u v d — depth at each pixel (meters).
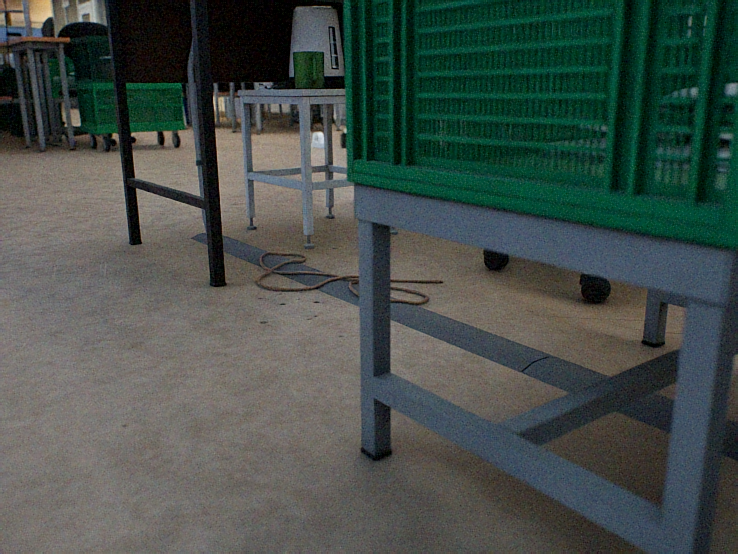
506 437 0.618
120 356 1.087
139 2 1.766
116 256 1.740
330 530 0.655
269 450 0.800
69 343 1.145
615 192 0.470
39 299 1.389
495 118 0.549
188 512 0.685
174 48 1.842
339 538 0.643
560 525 0.658
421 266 1.611
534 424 0.641
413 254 1.727
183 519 0.674
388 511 0.683
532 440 0.641
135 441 0.824
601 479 0.550
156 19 1.800
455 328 1.167
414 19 0.607
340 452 0.794
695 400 0.452
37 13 18.818
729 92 0.742
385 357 0.754
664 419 0.851
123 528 0.661
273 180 1.885
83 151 4.733
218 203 1.426
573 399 0.691
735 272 0.420
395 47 0.625
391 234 1.961
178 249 1.809
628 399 0.730
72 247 1.845
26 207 2.486
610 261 0.483
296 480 0.739
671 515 0.480
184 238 1.941
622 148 0.466
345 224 2.115
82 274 1.574
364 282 0.733
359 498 0.705
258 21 1.969
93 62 4.479
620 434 0.828
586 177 0.492
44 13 18.918
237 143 5.278
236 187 2.931
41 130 4.673
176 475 0.751
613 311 1.277
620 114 0.459
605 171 0.469
